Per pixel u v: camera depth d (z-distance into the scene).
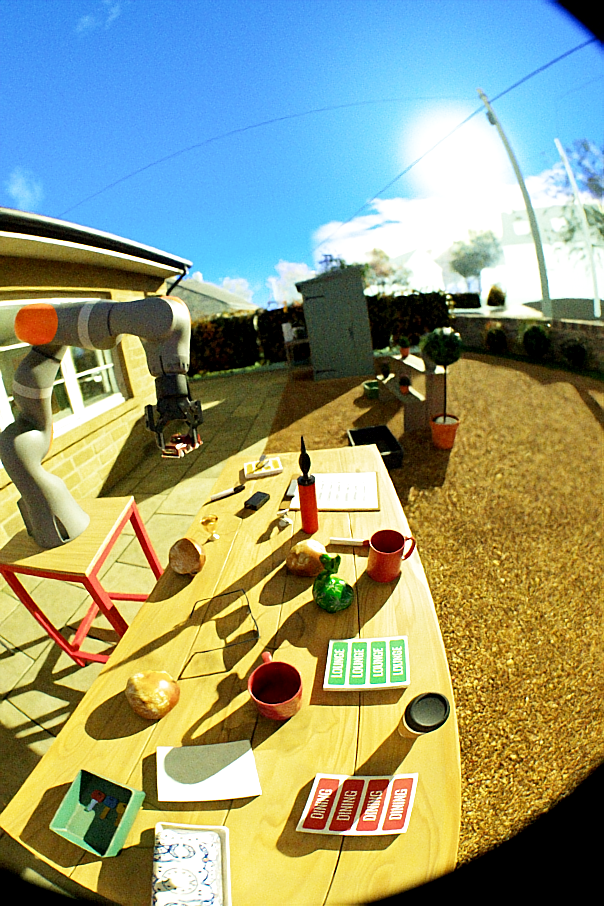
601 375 2.259
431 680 0.264
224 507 0.973
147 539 1.178
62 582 1.569
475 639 0.685
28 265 2.047
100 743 0.237
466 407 2.953
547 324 3.629
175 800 0.139
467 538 1.255
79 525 0.917
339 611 0.486
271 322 8.240
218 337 8.555
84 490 2.539
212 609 0.562
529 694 0.292
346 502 0.840
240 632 0.489
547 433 1.792
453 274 43.987
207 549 0.775
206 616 0.544
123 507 1.064
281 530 0.797
